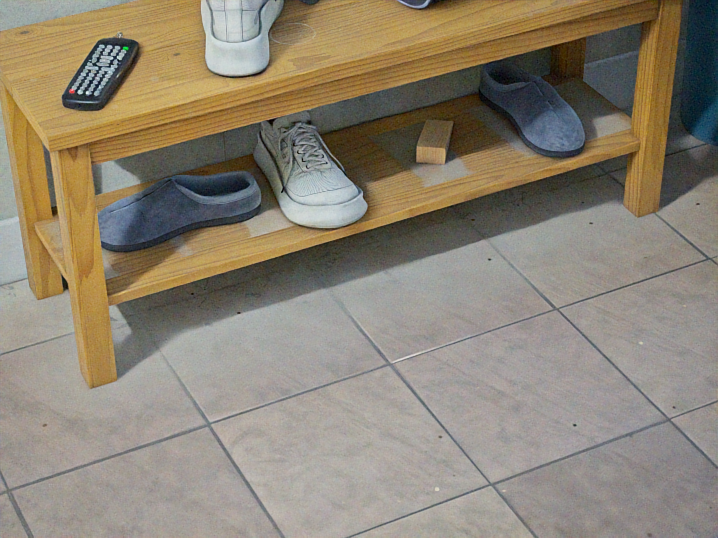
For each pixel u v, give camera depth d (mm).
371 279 2716
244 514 2270
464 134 2803
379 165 2724
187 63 2370
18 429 2418
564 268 2740
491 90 2851
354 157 2745
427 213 2875
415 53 2421
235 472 2340
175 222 2541
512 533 2236
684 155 3028
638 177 2818
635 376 2507
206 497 2299
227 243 2542
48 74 2347
